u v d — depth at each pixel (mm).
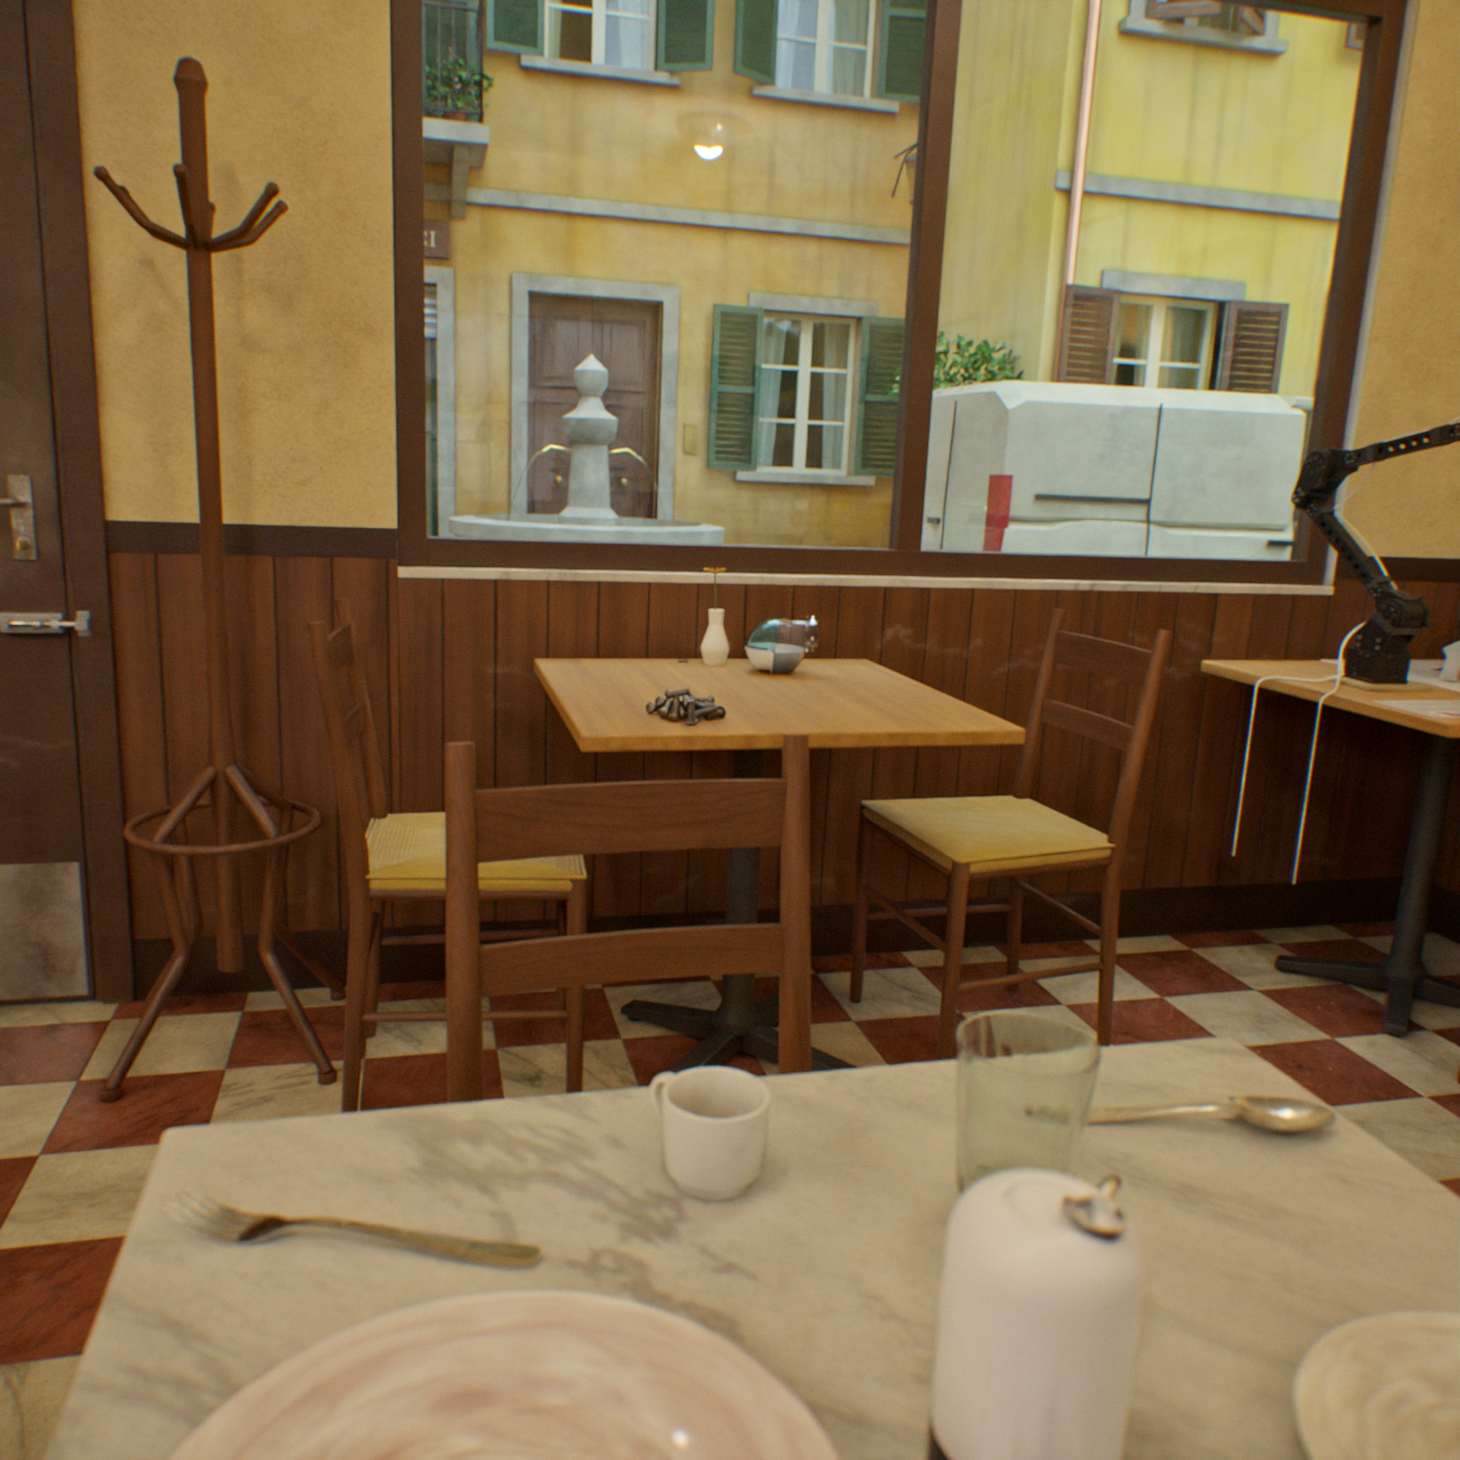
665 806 1215
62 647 2375
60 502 2327
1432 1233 680
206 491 2143
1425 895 2769
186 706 2456
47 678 2380
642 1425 509
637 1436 504
